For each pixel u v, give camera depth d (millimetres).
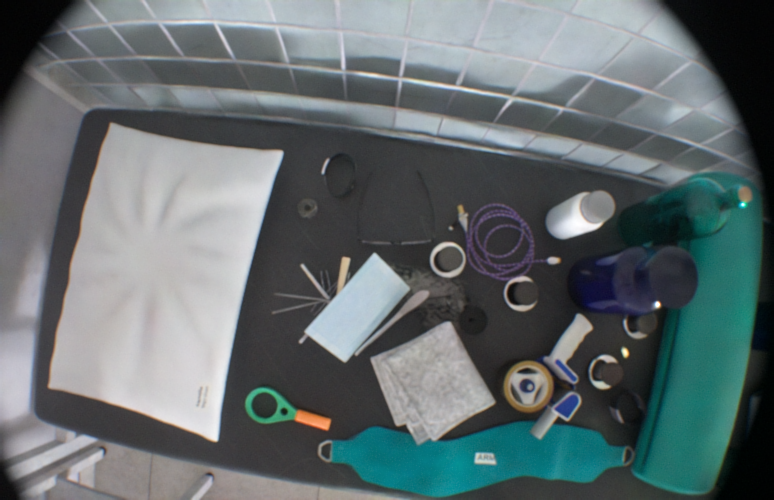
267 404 619
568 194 642
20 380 830
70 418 618
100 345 527
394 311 630
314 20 560
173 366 534
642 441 599
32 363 873
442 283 634
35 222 834
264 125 650
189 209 551
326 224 638
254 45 640
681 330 582
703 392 536
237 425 617
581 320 597
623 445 616
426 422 605
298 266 634
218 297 558
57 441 842
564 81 609
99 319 535
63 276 632
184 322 545
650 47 470
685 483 520
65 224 639
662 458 553
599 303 548
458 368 607
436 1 486
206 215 558
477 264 636
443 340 606
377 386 622
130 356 531
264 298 631
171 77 774
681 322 586
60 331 555
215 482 1155
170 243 548
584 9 440
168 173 556
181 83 798
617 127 713
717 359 535
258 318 628
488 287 634
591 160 885
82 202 640
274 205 640
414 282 633
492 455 611
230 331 573
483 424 619
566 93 642
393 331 628
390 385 611
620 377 592
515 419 620
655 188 647
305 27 491
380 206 639
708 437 521
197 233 547
